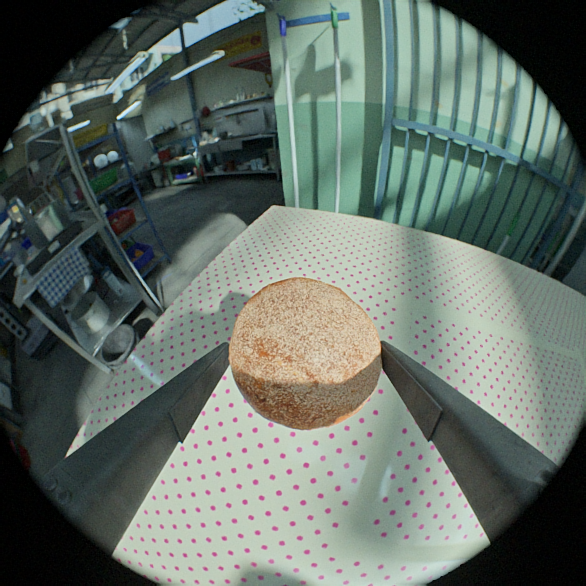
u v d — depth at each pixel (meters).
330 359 0.092
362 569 0.088
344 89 0.639
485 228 0.766
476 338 0.293
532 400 0.177
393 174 0.849
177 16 1.320
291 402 0.092
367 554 0.104
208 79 2.489
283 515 0.157
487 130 0.463
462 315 0.333
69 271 0.614
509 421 0.174
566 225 0.806
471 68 0.304
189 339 0.350
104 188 0.988
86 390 0.871
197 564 0.092
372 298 0.387
